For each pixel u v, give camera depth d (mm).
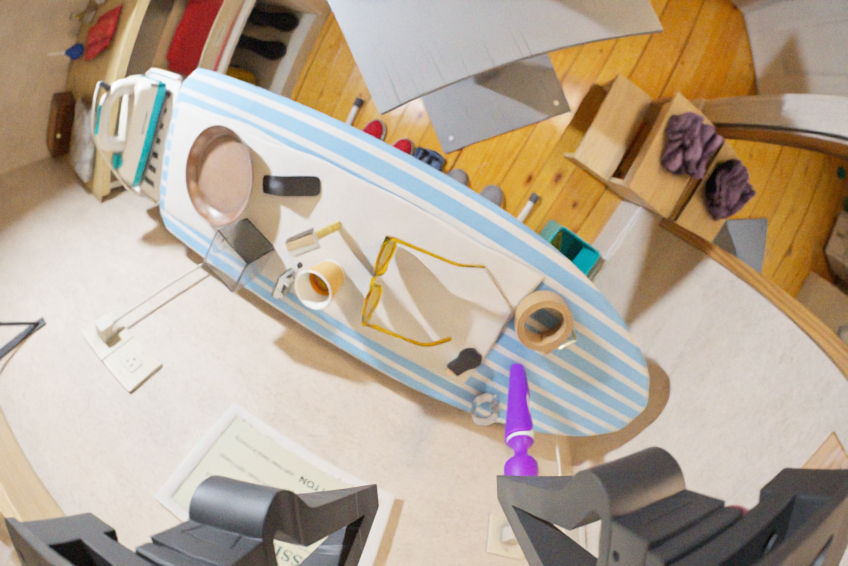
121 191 641
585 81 947
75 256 410
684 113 561
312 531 57
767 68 517
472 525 452
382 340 532
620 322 429
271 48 996
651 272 771
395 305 497
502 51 317
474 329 484
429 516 440
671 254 708
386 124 1193
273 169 444
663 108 678
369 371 656
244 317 593
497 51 319
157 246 591
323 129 405
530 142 1106
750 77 646
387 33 333
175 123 440
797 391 212
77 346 311
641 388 465
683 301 595
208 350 487
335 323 541
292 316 558
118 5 298
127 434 288
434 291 472
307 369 579
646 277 786
